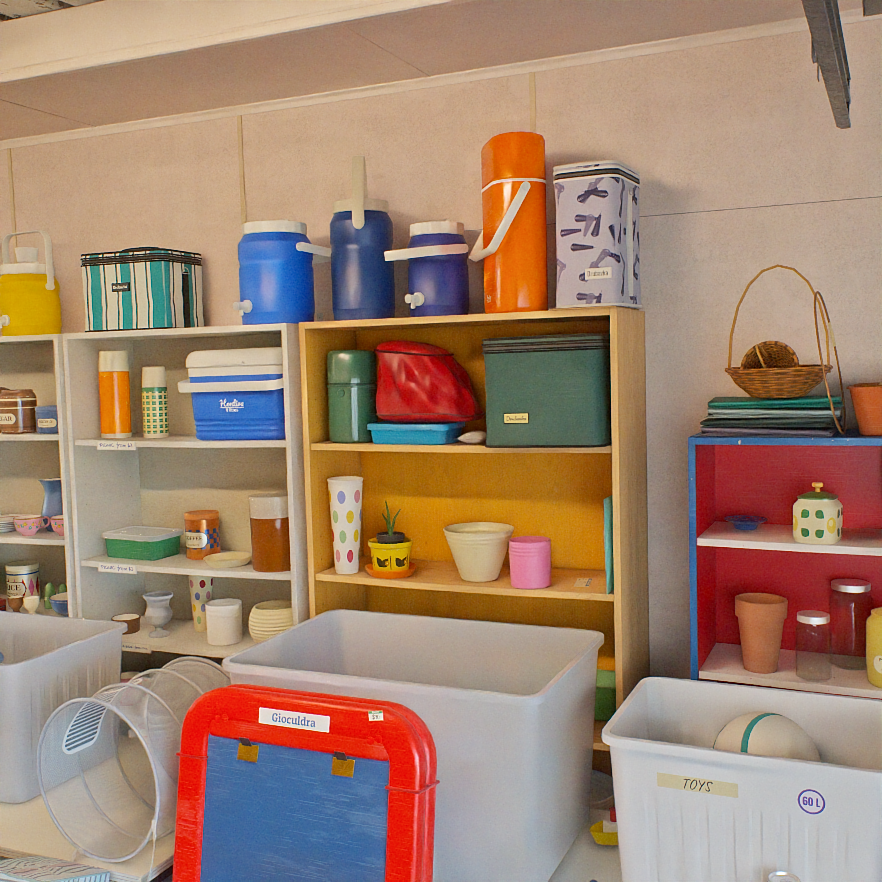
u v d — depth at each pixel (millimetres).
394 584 2737
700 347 2649
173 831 2398
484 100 2834
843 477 2525
